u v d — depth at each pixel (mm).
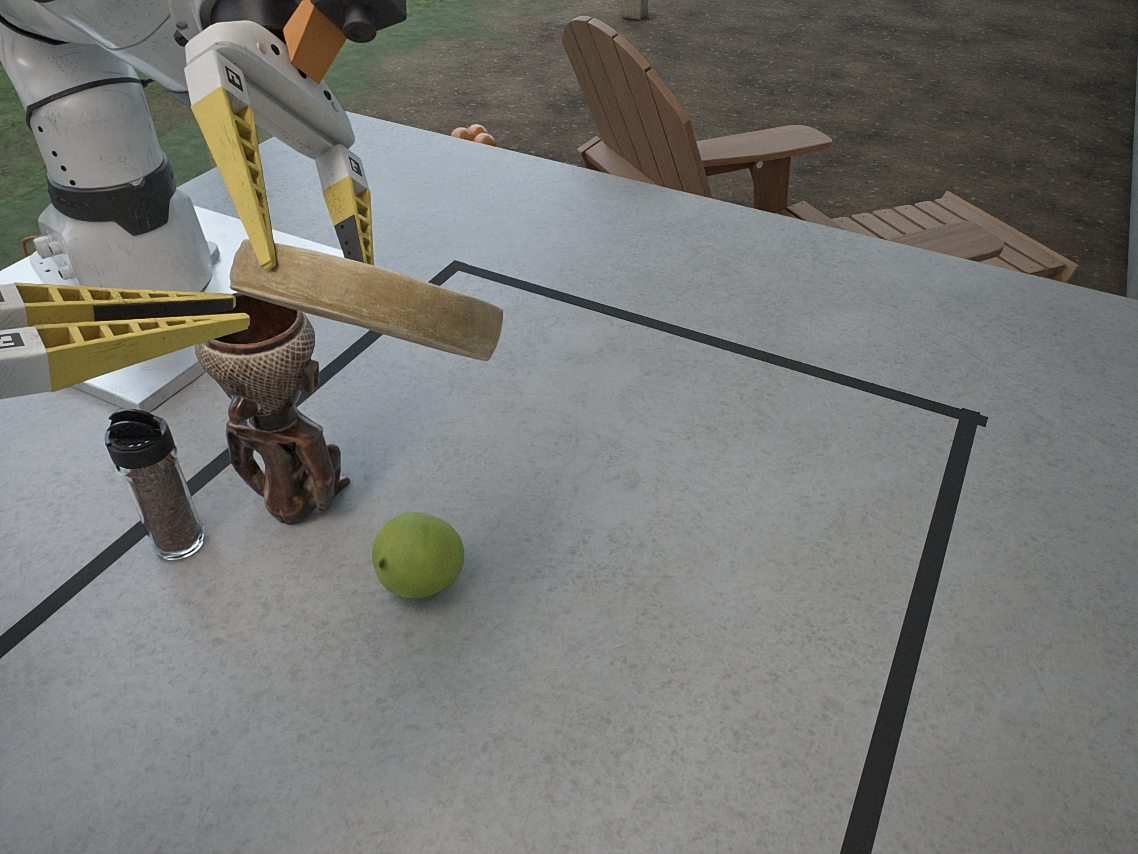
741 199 2802
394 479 818
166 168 946
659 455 848
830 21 4158
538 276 1084
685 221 1194
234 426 715
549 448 853
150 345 378
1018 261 2055
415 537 677
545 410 895
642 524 781
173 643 681
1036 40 3996
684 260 1118
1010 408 908
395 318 411
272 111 469
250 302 690
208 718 634
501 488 811
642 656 679
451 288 1061
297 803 589
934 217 2212
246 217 410
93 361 362
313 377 680
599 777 606
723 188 2858
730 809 590
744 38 3959
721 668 672
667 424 882
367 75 3556
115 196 906
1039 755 622
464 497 802
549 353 967
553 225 1180
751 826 582
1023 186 2899
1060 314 1038
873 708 648
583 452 849
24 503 789
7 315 363
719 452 852
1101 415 902
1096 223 2718
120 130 881
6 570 732
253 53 441
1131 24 4189
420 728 631
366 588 724
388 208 1209
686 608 713
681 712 643
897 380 940
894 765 615
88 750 615
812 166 2989
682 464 839
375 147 1354
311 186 1254
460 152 1345
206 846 567
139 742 620
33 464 826
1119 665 679
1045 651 687
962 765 616
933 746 626
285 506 754
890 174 2952
